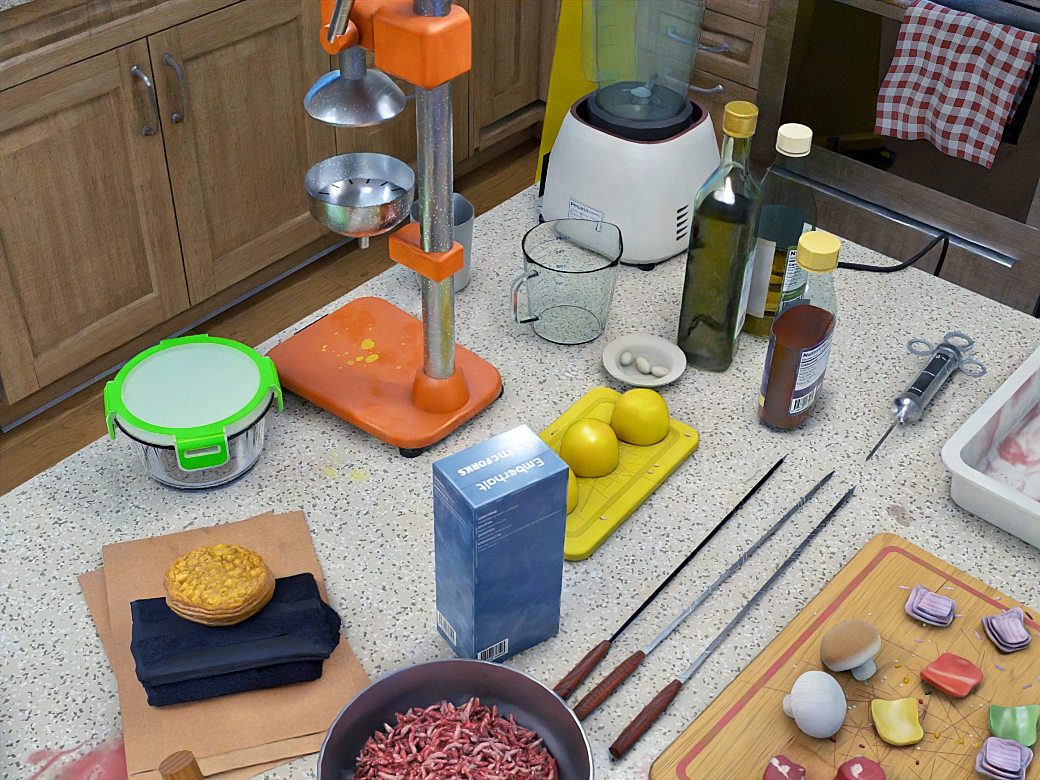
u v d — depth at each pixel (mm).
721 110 3133
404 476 1225
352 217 1169
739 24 2975
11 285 2417
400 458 1245
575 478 1175
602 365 1368
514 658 1058
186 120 2534
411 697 971
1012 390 1264
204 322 2951
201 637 1004
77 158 2414
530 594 1022
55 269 2484
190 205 2685
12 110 2260
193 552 1024
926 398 1306
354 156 1242
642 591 1119
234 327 2938
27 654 1046
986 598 1094
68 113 2362
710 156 1510
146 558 1122
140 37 2407
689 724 1011
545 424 1290
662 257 1509
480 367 1321
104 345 2663
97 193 2485
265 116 2745
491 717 960
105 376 2787
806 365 1235
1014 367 1385
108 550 1127
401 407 1268
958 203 2781
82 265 2531
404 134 3127
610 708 1021
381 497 1202
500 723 948
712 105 3144
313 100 1131
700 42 3074
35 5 2207
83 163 2429
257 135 2750
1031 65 2497
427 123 1081
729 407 1319
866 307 1466
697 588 1123
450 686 976
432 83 1040
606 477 1214
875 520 1195
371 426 1250
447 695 979
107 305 2629
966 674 1022
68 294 2535
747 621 1095
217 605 976
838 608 1083
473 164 3522
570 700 1026
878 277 1515
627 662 1042
